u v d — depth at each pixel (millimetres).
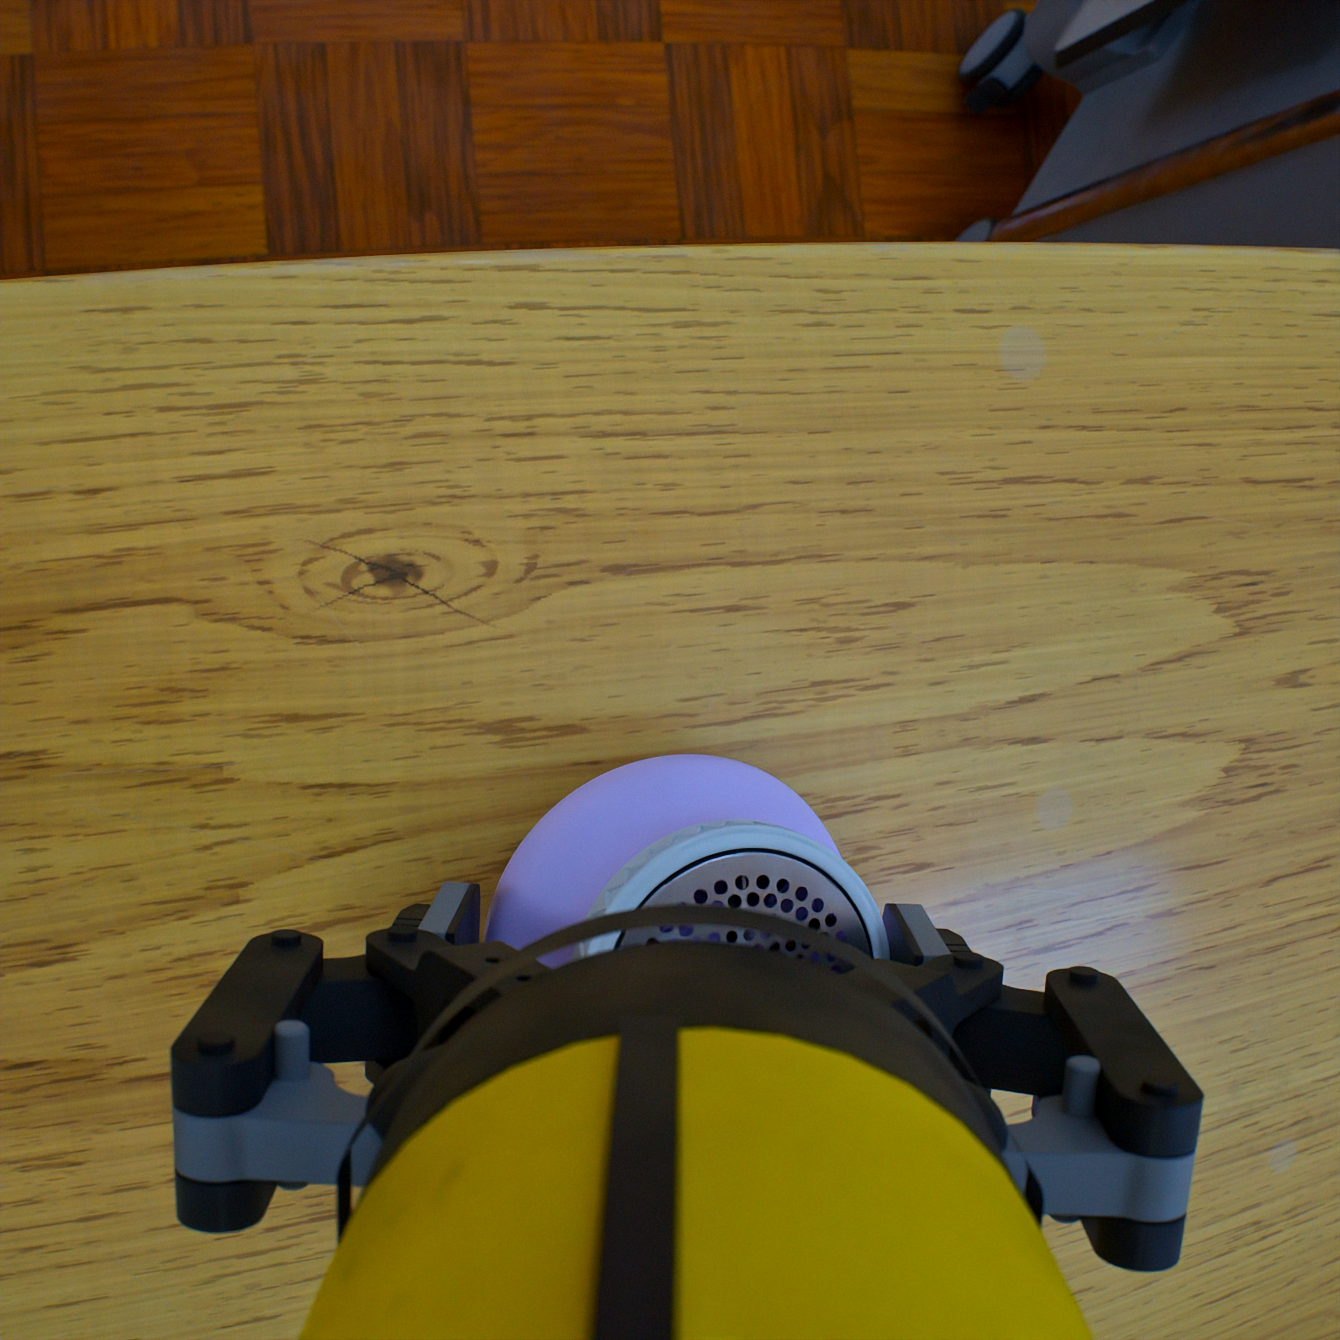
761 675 332
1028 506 352
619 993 151
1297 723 383
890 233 1169
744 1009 146
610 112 1089
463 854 312
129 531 287
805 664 335
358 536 302
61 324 280
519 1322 95
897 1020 163
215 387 290
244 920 298
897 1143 122
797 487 332
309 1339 113
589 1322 93
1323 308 379
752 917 175
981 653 350
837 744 339
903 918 277
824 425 334
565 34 1074
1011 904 357
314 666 300
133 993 292
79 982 288
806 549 334
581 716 319
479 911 290
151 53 979
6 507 279
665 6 1098
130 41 974
